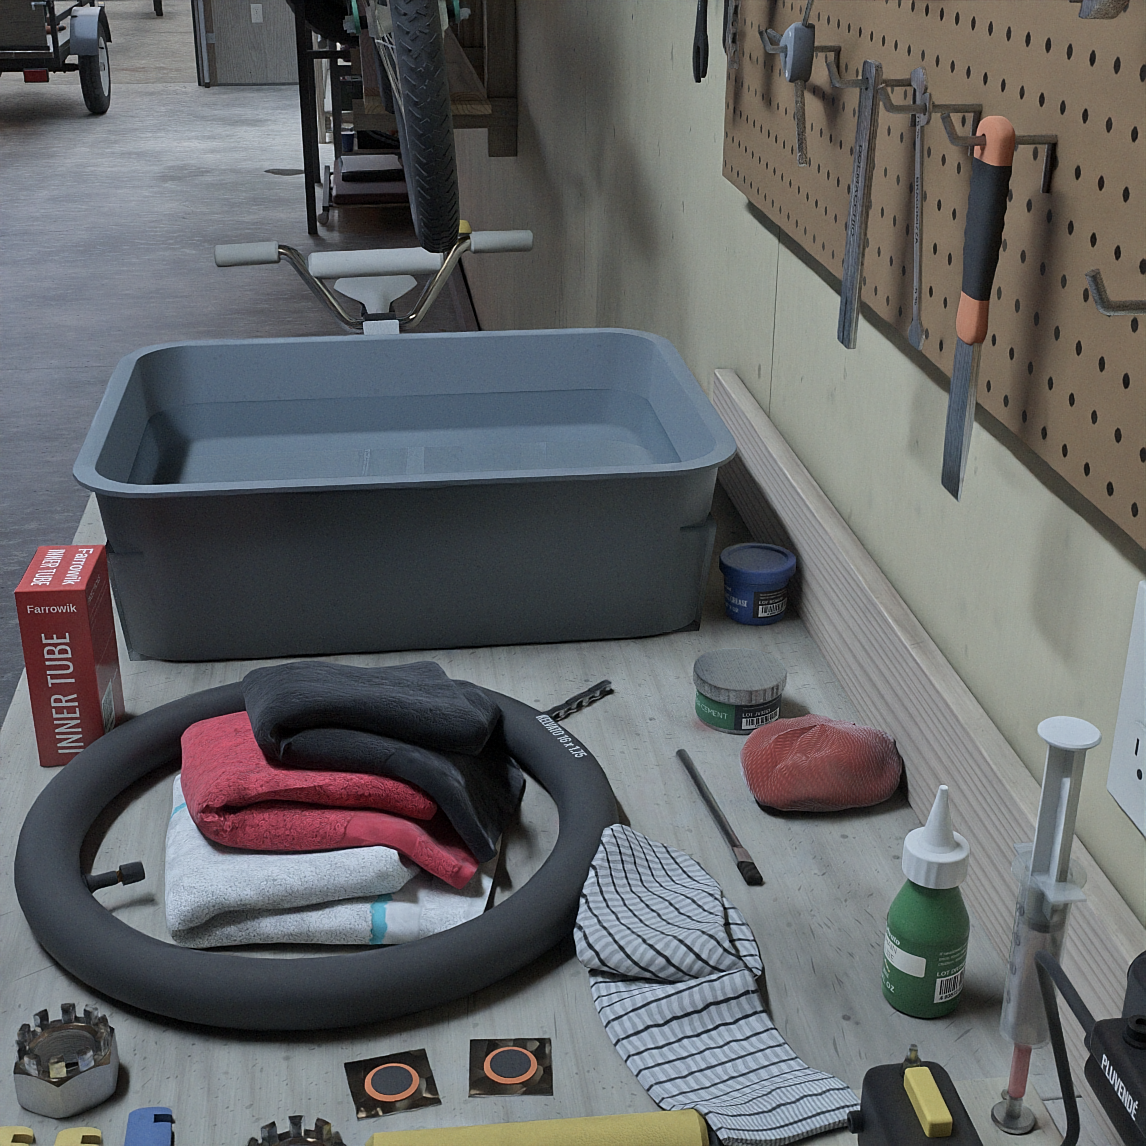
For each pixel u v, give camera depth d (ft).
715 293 5.438
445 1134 2.424
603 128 7.723
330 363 4.910
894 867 3.245
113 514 3.853
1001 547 3.057
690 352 5.905
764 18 4.290
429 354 4.939
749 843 3.321
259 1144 2.444
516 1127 2.438
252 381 4.898
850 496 4.009
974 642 3.220
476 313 17.136
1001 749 3.024
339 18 20.829
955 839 2.767
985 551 3.138
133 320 17.823
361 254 7.554
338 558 3.936
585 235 8.521
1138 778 2.492
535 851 3.292
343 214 22.893
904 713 3.457
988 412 3.089
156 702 3.854
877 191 3.424
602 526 3.983
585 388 5.034
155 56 39.395
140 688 3.917
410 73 4.964
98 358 16.517
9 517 12.646
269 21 34.262
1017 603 2.993
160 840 3.323
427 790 3.113
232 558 3.900
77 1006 2.850
